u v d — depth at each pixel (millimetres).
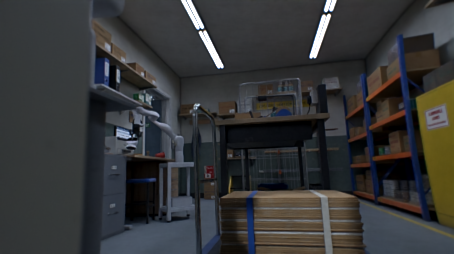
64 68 227
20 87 189
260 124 1782
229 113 5673
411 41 3203
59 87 220
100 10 694
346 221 1071
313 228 1086
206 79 6168
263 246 1115
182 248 1932
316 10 3852
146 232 2521
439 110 2560
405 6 3915
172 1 3551
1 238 175
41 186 199
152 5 3624
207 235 2305
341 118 5506
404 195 3317
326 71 5692
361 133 4762
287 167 5566
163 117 5508
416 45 3187
